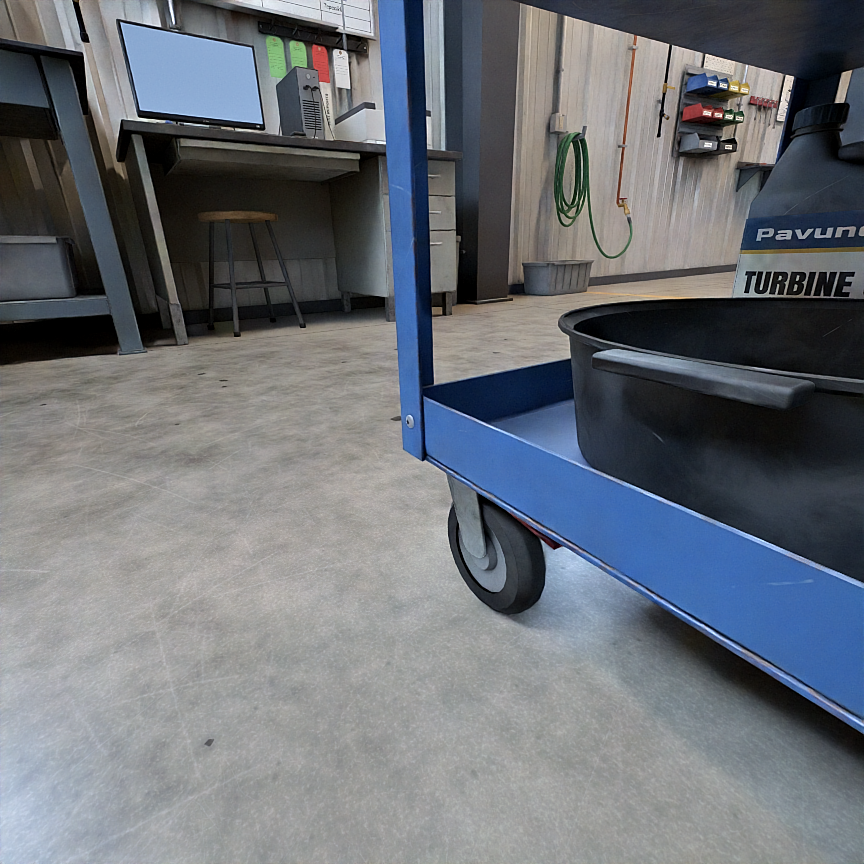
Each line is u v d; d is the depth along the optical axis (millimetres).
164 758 349
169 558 575
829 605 182
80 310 1689
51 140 2089
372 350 1738
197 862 290
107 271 1698
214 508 684
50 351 1889
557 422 483
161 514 674
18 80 1465
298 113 2120
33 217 2111
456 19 2814
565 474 283
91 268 2274
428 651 429
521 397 504
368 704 382
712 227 4688
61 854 298
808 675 194
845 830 297
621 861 283
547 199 3562
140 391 1295
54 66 1498
